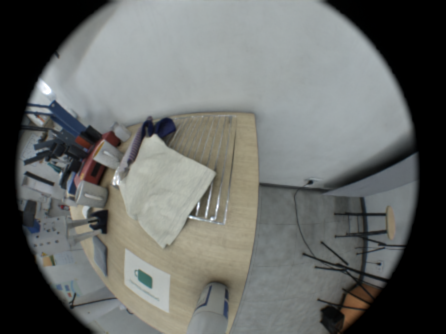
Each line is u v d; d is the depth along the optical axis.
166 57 0.129
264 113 0.259
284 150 0.397
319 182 0.616
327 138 0.240
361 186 0.295
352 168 0.302
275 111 0.239
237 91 0.213
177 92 0.232
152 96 0.239
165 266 0.122
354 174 0.337
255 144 0.211
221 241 0.138
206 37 0.092
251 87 0.193
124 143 0.311
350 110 0.107
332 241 0.514
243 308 0.407
